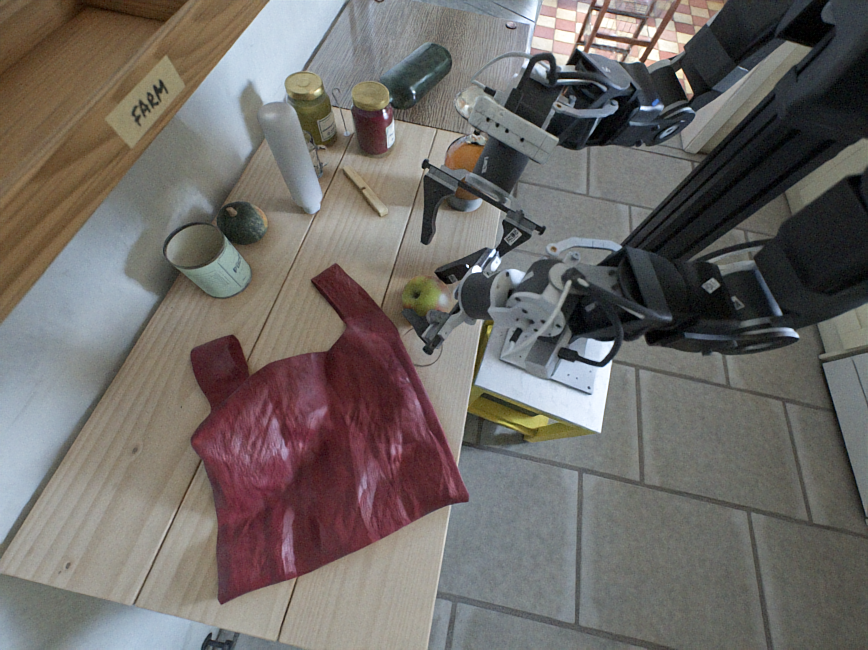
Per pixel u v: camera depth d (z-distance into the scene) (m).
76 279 0.373
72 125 0.215
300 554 0.360
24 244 0.203
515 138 0.316
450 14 0.837
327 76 0.704
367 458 0.388
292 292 0.498
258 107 0.607
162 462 0.396
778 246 0.262
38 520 0.365
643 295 0.260
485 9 1.133
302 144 0.443
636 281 0.275
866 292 0.232
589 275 0.276
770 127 0.287
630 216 1.664
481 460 1.151
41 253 0.212
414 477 0.380
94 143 0.228
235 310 0.480
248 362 0.451
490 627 0.969
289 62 0.667
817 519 1.151
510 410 1.076
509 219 0.392
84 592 0.343
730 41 0.350
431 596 0.362
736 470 1.198
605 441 1.207
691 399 1.295
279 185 0.579
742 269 0.317
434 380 0.459
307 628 0.344
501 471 1.142
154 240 0.459
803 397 1.332
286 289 0.499
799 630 1.019
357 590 0.360
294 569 0.353
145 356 0.444
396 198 0.586
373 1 0.836
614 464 1.177
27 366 0.346
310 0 0.690
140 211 0.430
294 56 0.679
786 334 0.289
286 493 0.389
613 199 1.699
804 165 0.296
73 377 0.394
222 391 0.430
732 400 1.305
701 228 0.385
